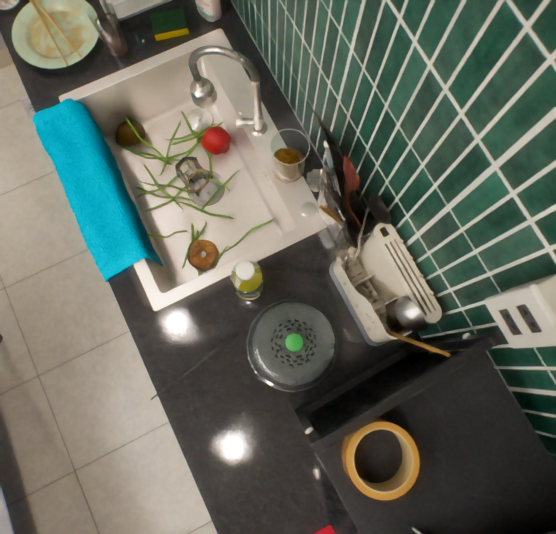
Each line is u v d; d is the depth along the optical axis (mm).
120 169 1399
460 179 637
